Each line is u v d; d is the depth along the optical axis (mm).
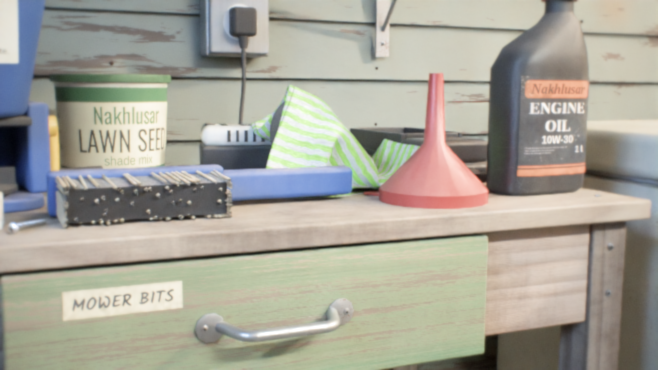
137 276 596
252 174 728
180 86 1100
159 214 646
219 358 631
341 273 667
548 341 1128
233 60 1120
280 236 634
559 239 786
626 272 982
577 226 794
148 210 640
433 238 711
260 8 1076
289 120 813
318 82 1186
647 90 1457
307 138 814
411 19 1227
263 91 1150
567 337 842
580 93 826
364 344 685
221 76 1113
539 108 802
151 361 609
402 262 691
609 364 830
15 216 670
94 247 575
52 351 577
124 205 633
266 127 875
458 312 722
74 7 1021
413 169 755
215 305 624
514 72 796
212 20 1051
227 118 1128
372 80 1223
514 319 776
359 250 672
